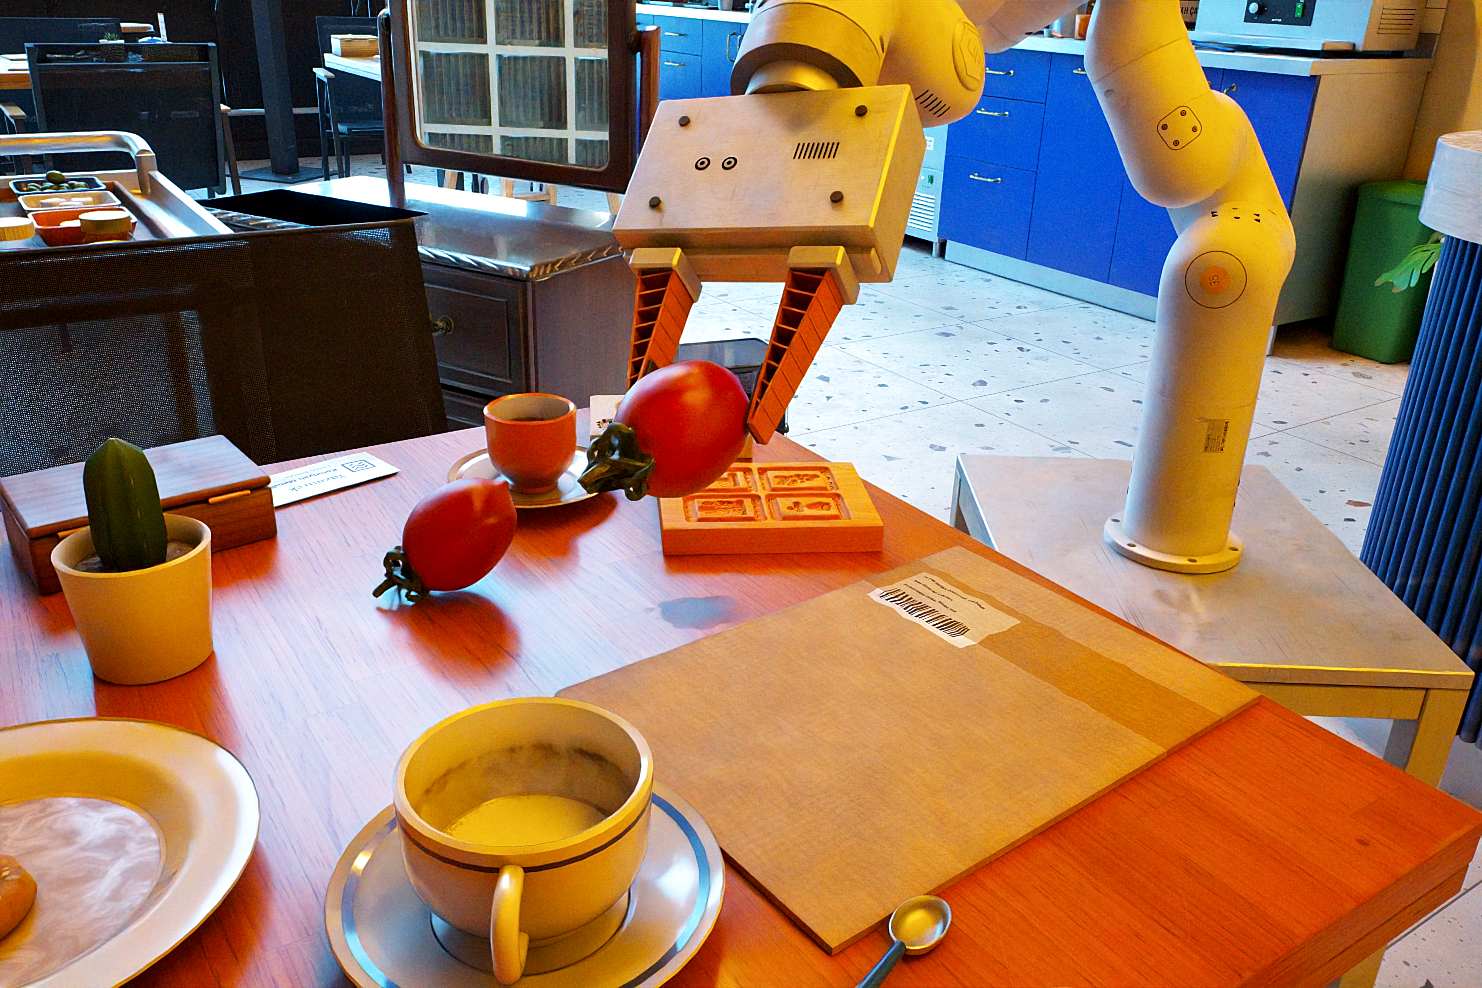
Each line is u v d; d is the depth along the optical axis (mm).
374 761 547
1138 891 485
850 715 586
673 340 587
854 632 660
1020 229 4551
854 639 653
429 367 1201
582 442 921
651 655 639
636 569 730
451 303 1723
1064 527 1173
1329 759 573
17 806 501
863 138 569
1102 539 1150
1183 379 1044
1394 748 999
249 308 1111
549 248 1752
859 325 4029
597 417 915
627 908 460
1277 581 1081
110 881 463
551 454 794
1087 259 4312
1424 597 1729
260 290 1114
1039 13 976
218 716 575
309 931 450
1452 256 1658
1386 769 567
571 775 487
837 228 549
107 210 1310
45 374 1028
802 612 679
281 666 617
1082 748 567
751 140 595
